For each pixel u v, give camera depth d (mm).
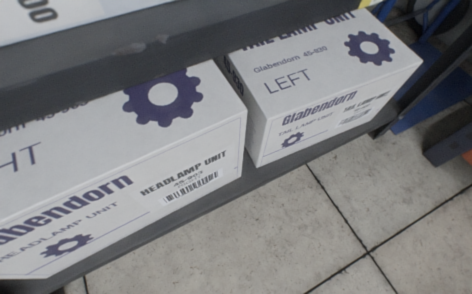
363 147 707
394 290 541
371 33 471
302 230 594
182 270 547
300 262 560
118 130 298
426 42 917
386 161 687
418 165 683
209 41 159
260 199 628
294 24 183
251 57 433
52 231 313
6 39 133
